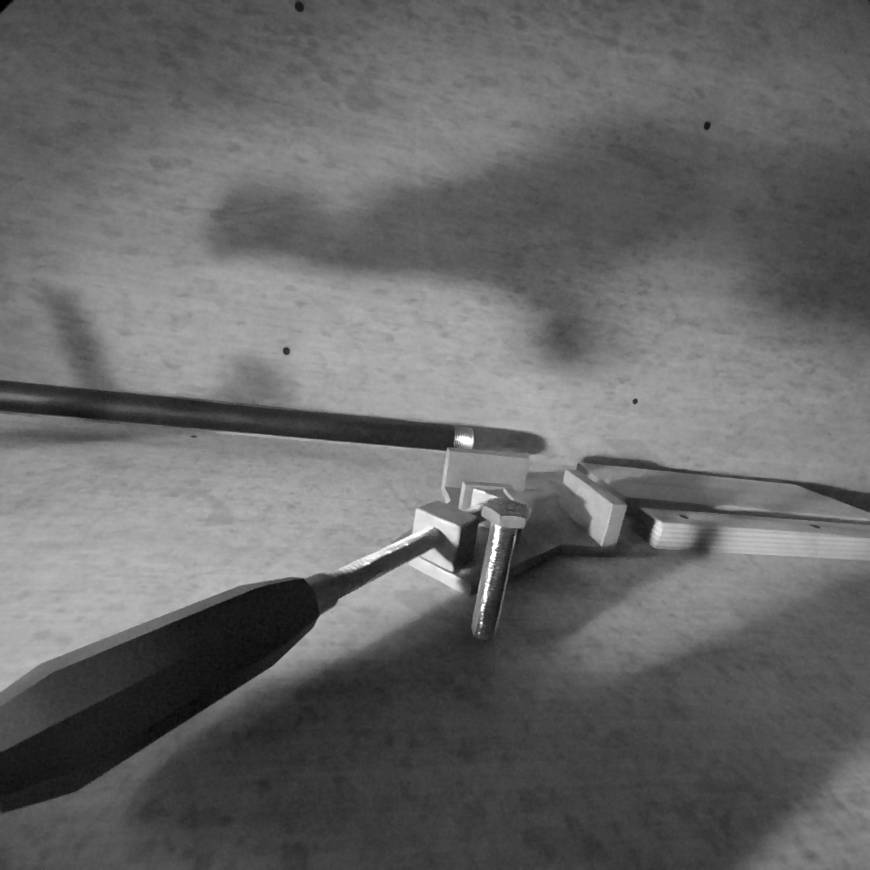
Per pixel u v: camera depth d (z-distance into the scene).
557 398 0.506
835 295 0.522
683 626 0.231
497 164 0.426
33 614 0.177
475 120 0.413
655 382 0.519
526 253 0.454
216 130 0.384
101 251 0.397
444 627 0.204
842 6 0.432
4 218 0.379
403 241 0.433
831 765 0.160
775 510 0.399
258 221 0.409
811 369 0.546
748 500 0.417
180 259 0.408
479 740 0.149
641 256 0.474
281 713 0.148
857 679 0.210
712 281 0.494
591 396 0.511
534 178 0.435
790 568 0.324
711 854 0.125
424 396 0.481
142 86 0.368
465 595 0.232
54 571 0.204
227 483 0.331
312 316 0.440
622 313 0.489
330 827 0.117
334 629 0.192
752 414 0.552
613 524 0.292
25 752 0.096
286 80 0.382
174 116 0.377
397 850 0.115
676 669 0.198
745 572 0.306
